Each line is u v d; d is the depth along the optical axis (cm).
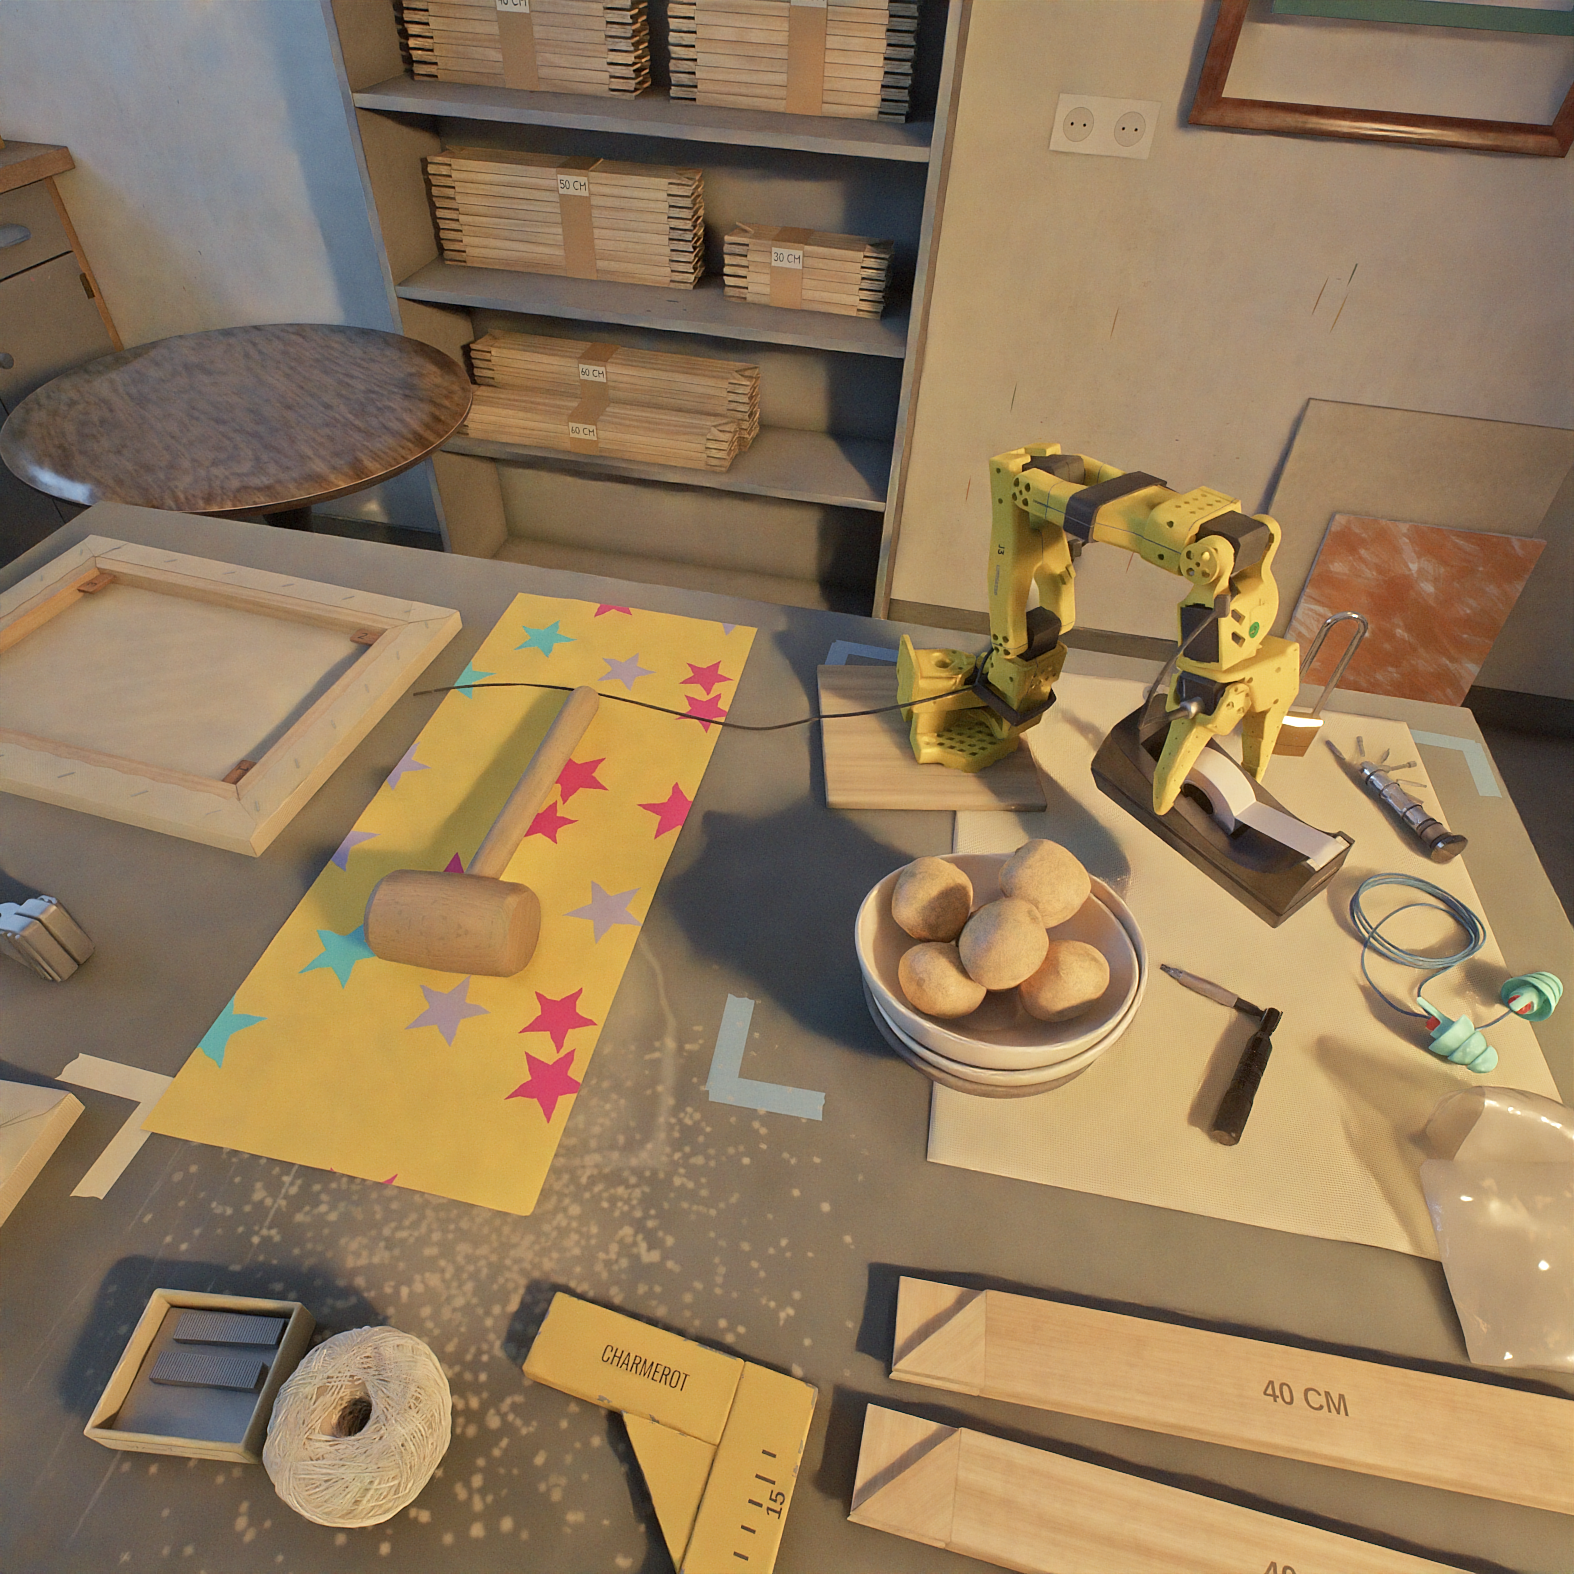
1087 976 52.9
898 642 93.6
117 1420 45.7
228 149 200.3
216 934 66.6
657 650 90.9
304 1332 48.8
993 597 70.7
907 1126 58.9
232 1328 47.9
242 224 210.3
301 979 64.2
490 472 234.7
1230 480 205.3
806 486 197.0
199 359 168.3
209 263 217.7
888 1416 47.0
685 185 177.3
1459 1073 62.8
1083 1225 55.1
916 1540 44.7
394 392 162.3
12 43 194.7
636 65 166.2
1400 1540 45.5
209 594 92.2
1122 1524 44.0
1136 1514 44.3
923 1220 55.0
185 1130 56.7
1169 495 61.4
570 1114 58.5
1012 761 80.7
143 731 80.2
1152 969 67.6
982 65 166.2
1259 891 60.4
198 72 191.5
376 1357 44.2
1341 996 66.7
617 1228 54.0
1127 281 183.9
